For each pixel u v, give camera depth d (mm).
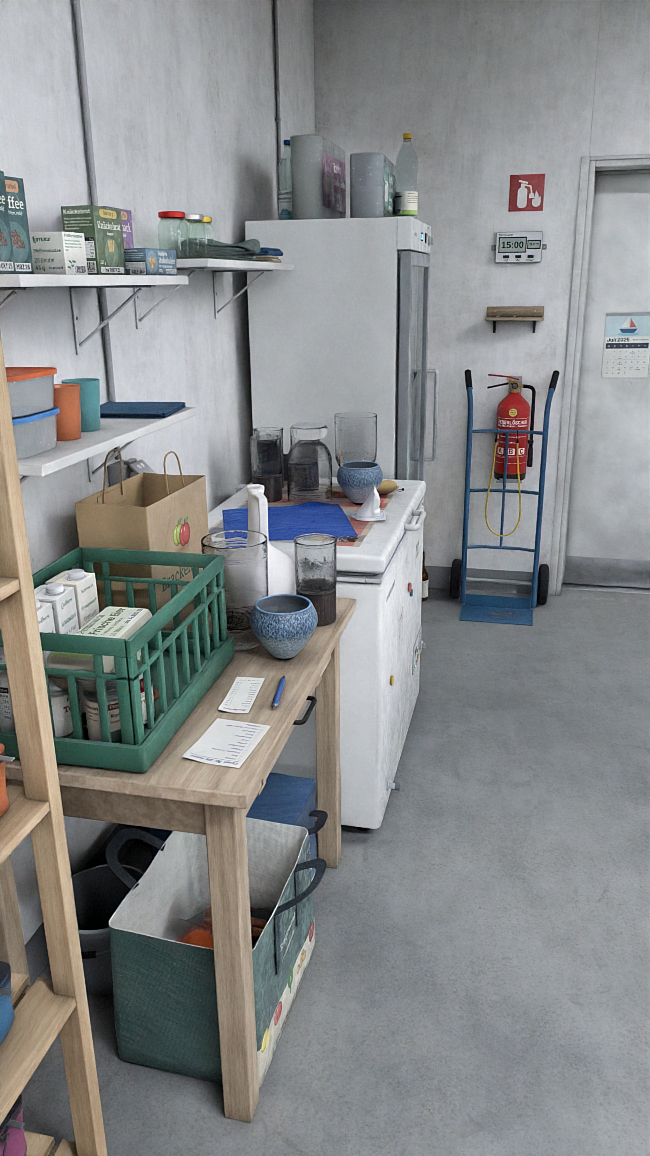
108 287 1905
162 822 1470
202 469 2797
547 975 1977
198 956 1618
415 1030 1836
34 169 1768
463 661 3607
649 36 3504
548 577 4127
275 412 3081
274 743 1499
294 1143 1598
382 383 2962
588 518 4357
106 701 1390
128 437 1724
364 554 2188
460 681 3428
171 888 1984
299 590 2001
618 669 3517
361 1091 1699
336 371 2985
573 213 3772
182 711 1544
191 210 2576
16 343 1744
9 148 1681
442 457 4245
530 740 2984
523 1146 1588
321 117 3876
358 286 2877
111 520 1835
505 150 3753
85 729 1534
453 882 2285
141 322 2295
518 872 2321
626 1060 1760
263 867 2031
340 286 2891
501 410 3965
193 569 1775
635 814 2566
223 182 2820
